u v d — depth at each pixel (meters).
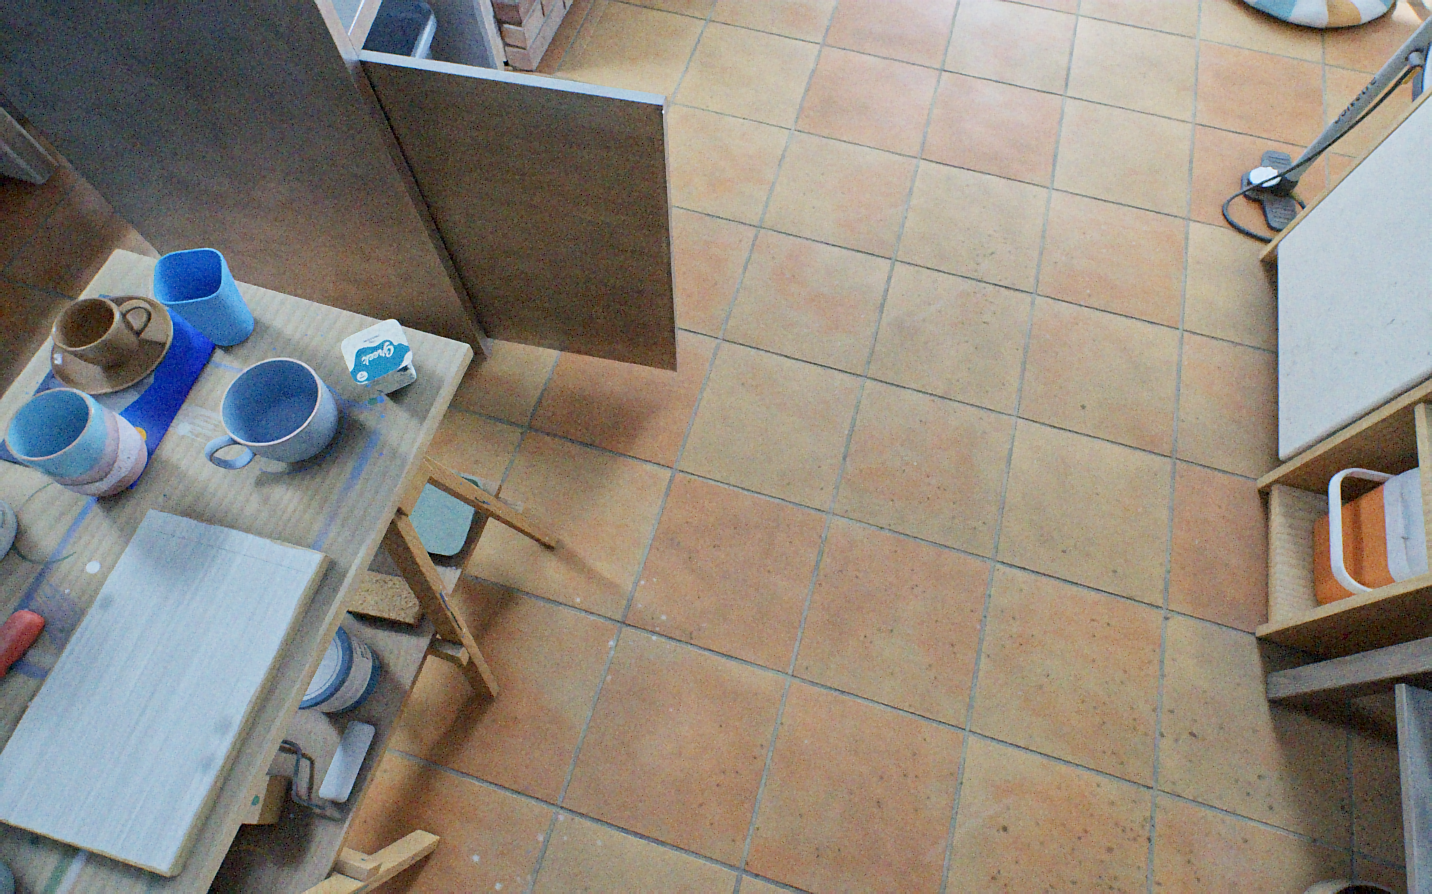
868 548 1.562
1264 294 1.823
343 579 0.773
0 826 0.680
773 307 1.801
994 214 1.918
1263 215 1.920
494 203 1.290
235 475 0.819
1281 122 2.050
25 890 0.660
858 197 1.939
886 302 1.808
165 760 0.688
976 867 1.328
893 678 1.457
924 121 2.046
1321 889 1.292
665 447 1.652
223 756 0.690
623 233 1.293
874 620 1.502
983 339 1.768
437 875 1.320
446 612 1.095
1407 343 1.301
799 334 1.771
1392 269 1.386
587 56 2.142
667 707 1.434
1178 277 1.841
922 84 2.102
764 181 1.958
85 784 0.680
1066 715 1.432
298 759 1.099
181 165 1.251
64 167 1.970
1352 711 1.437
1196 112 2.063
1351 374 1.417
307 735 1.131
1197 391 1.714
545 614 1.504
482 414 1.685
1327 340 1.512
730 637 1.488
